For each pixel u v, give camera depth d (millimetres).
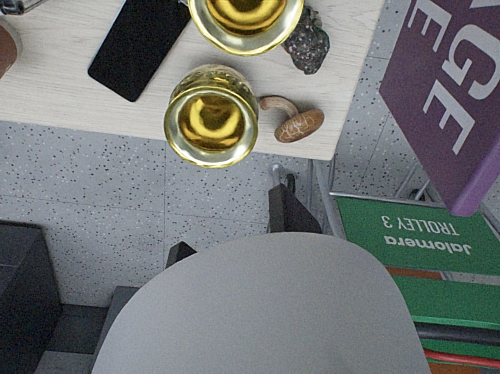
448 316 914
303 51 443
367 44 475
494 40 169
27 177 1812
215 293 66
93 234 2036
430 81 220
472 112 179
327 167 1752
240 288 65
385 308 64
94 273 2230
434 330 714
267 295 63
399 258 1053
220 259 73
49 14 459
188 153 457
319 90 512
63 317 2345
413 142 231
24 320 1863
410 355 59
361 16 455
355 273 67
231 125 521
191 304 67
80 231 2024
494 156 166
